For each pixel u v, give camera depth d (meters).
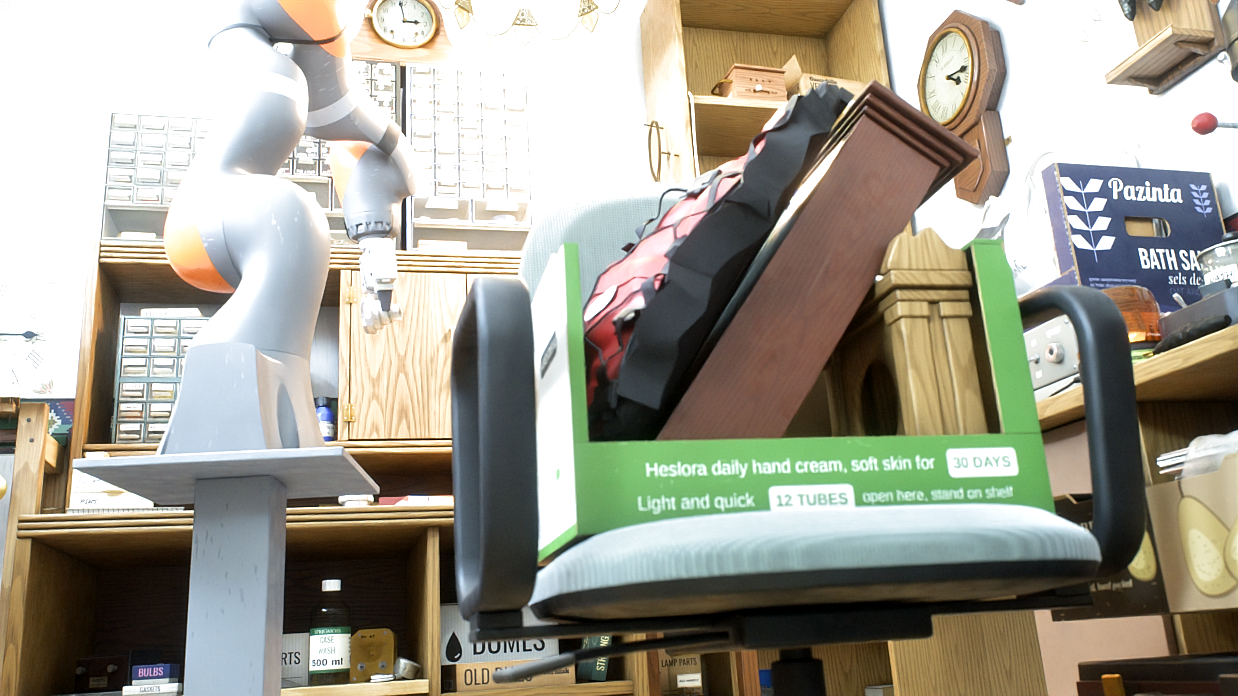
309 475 1.502
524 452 0.847
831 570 0.771
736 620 0.890
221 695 1.395
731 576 0.767
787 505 0.942
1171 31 1.814
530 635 0.908
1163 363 1.354
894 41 2.944
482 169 2.629
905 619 0.910
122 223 2.485
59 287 2.100
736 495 0.936
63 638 2.057
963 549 0.795
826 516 0.806
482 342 0.856
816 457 0.961
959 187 2.525
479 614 0.906
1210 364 1.310
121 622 2.360
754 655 2.160
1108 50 2.124
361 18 2.974
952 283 1.066
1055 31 2.282
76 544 1.949
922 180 1.133
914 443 0.984
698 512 0.925
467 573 1.056
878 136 1.139
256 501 1.471
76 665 2.017
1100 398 0.970
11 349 2.045
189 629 1.416
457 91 2.677
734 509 0.932
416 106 2.630
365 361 2.388
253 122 1.637
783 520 0.799
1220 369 1.339
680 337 0.977
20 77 2.697
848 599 0.837
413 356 2.418
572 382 0.937
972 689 2.146
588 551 0.845
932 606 0.993
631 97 3.106
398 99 2.625
